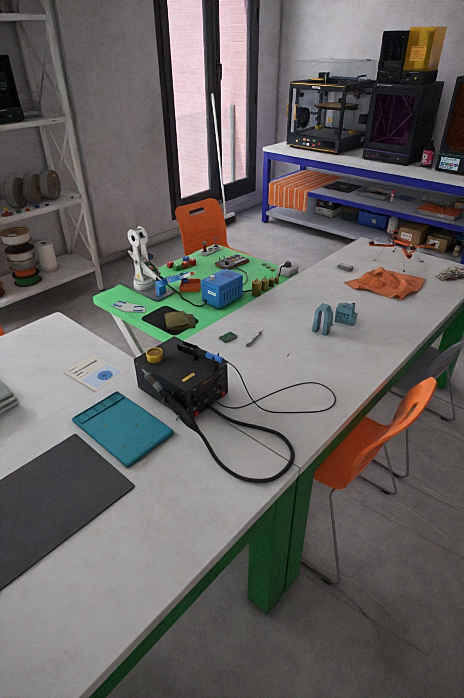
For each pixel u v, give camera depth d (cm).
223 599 177.4
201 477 131.6
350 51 449.7
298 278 235.1
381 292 220.8
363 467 163.4
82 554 112.6
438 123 426.1
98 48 345.8
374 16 422.5
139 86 388.7
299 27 472.5
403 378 216.8
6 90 314.7
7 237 322.7
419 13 398.4
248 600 177.1
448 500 213.6
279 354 180.7
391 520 205.2
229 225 512.3
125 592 104.9
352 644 164.2
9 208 321.4
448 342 262.1
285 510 140.2
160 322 204.3
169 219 471.5
